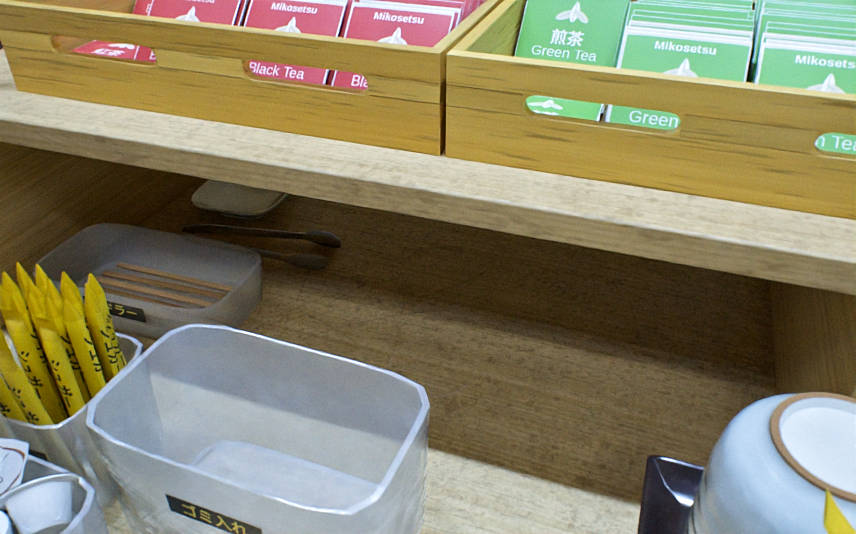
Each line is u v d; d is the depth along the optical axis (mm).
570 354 539
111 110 437
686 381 515
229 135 407
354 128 394
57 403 408
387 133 389
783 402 237
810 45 357
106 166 636
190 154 395
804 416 236
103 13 412
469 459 455
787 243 314
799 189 332
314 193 380
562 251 657
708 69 361
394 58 365
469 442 467
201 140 402
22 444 336
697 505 252
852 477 215
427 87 367
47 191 579
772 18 379
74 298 397
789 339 496
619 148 350
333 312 581
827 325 407
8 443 332
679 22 382
